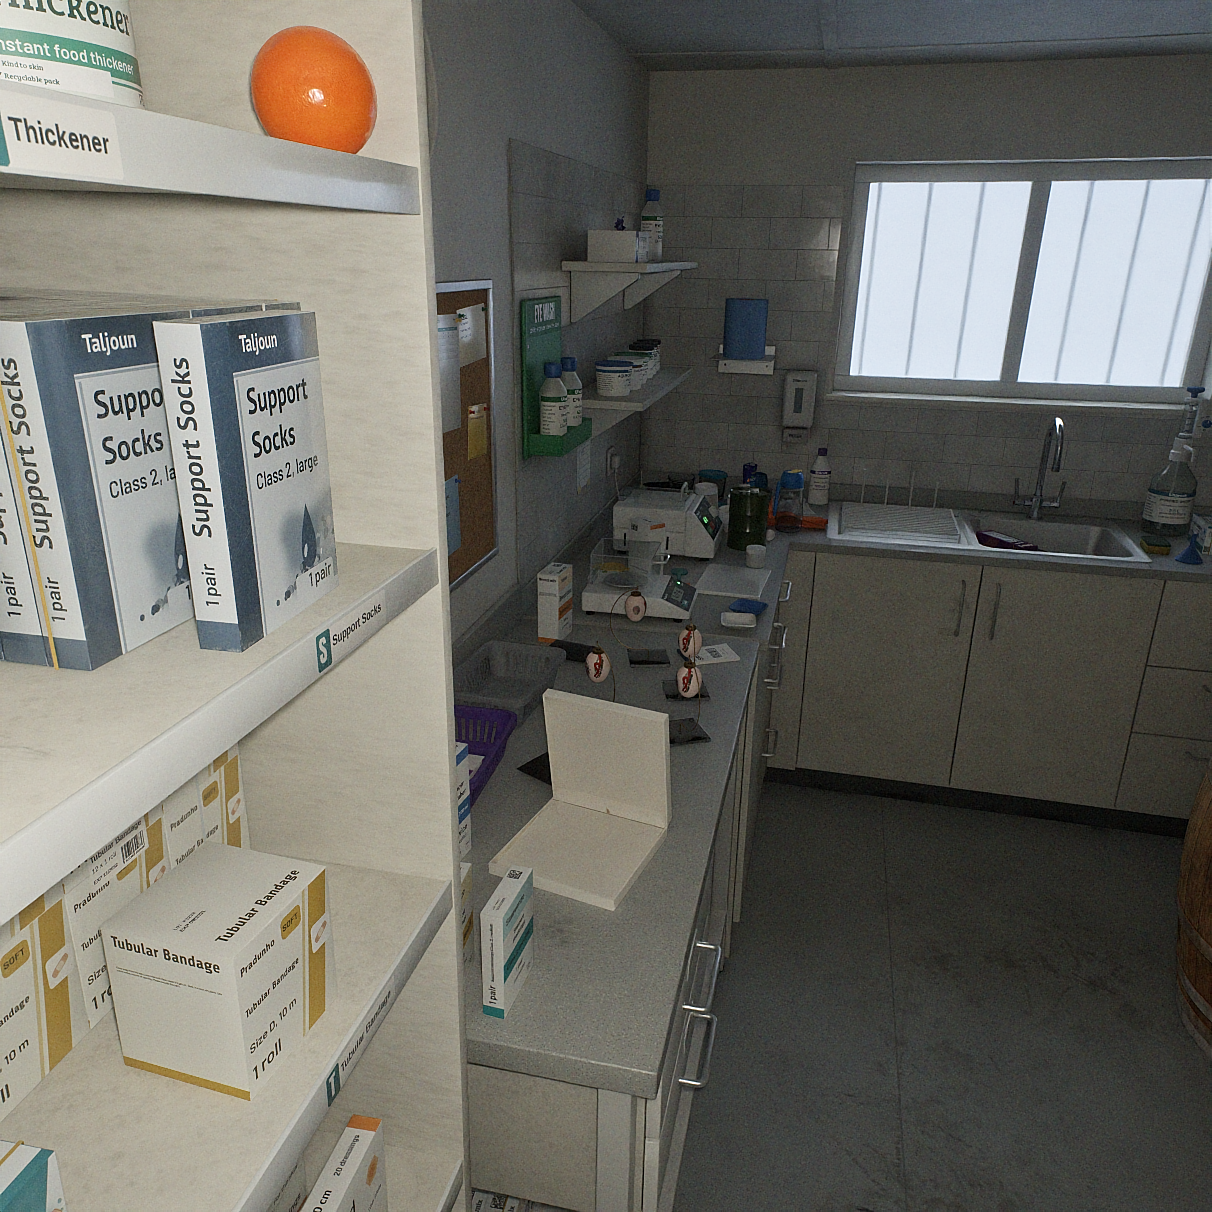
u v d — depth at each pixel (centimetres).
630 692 199.9
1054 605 297.9
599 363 261.6
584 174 260.4
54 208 76.9
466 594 205.0
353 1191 87.0
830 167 325.9
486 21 187.7
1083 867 304.0
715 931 240.4
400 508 78.9
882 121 318.3
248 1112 66.5
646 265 242.3
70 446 52.7
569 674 207.7
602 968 123.3
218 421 54.5
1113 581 291.8
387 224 71.5
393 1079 100.5
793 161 327.7
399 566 75.2
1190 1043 238.2
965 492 349.3
